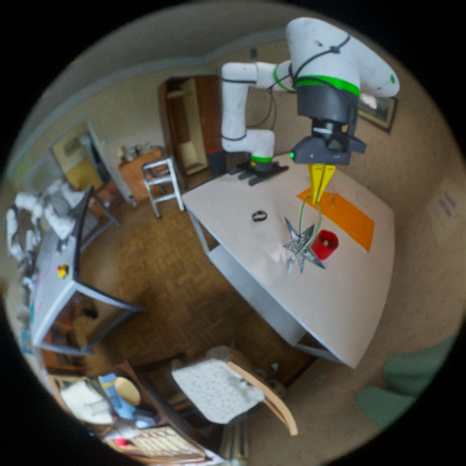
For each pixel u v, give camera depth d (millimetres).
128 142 1560
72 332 691
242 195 696
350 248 484
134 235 1691
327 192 714
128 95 900
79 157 1760
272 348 910
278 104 1126
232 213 621
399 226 767
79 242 540
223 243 531
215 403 324
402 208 667
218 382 401
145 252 1517
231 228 570
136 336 929
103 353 704
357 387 196
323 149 161
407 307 274
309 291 402
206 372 431
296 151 171
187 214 1859
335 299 372
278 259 479
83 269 1338
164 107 1272
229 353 590
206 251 1186
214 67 1076
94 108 628
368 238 503
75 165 1791
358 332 282
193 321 1073
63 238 477
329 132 130
